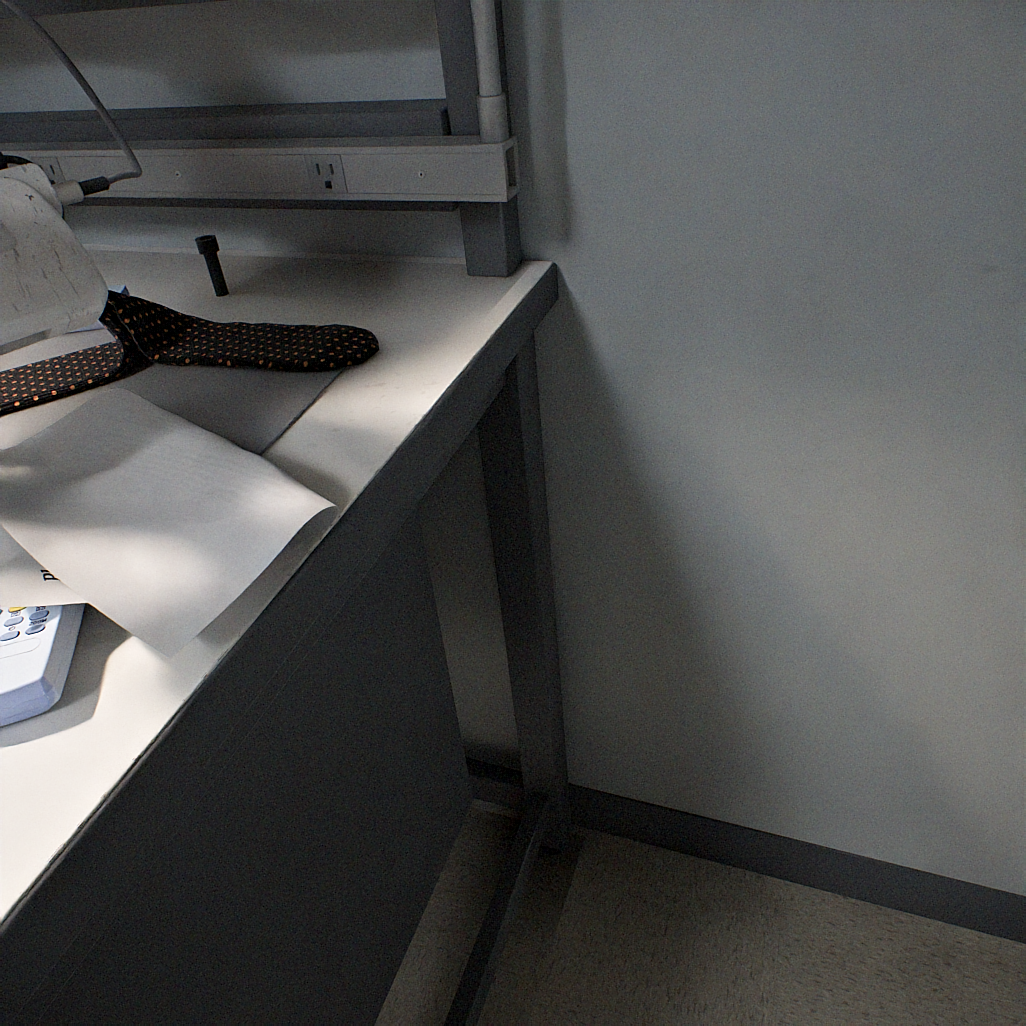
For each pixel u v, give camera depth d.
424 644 0.761
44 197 0.410
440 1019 1.076
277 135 0.710
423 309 0.686
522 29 0.651
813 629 0.905
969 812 0.987
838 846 1.107
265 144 0.695
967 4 0.550
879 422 0.741
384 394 0.569
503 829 1.290
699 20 0.607
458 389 0.580
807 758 1.027
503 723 1.201
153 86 0.790
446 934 1.165
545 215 0.734
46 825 0.310
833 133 0.621
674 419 0.810
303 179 0.690
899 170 0.620
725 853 1.196
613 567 0.951
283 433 0.538
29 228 0.403
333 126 0.688
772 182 0.655
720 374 0.766
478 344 0.622
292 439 0.530
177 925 0.478
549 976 1.107
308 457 0.510
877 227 0.648
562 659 1.075
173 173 0.730
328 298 0.726
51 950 0.300
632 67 0.641
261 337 0.643
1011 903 1.050
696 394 0.786
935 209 0.627
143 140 0.759
